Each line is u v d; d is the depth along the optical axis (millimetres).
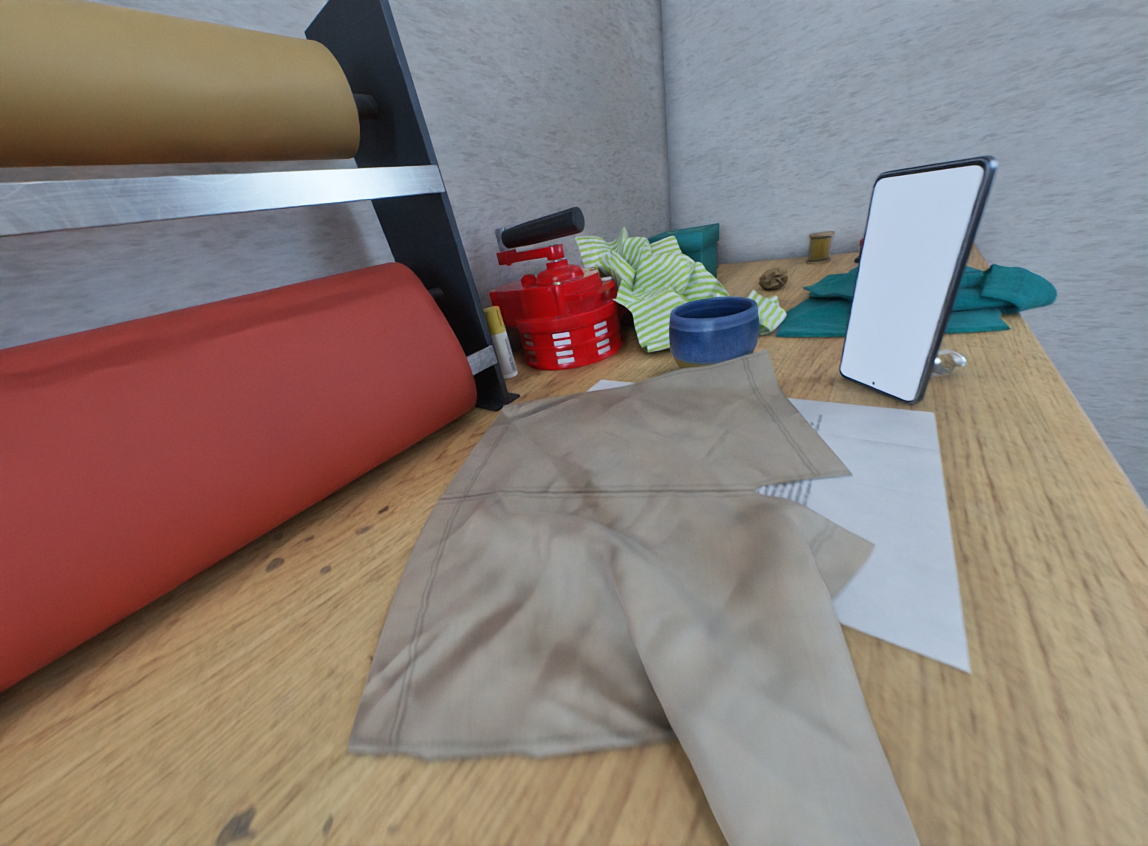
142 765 166
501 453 337
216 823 143
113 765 168
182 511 224
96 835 146
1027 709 128
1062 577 163
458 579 221
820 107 729
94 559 200
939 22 603
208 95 225
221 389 239
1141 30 514
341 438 287
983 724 127
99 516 200
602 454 305
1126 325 645
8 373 192
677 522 227
